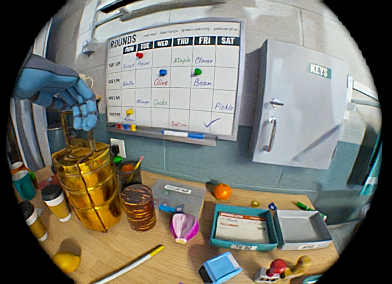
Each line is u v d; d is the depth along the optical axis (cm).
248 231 29.1
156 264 20.8
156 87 44.2
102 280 13.7
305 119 29.8
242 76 36.3
